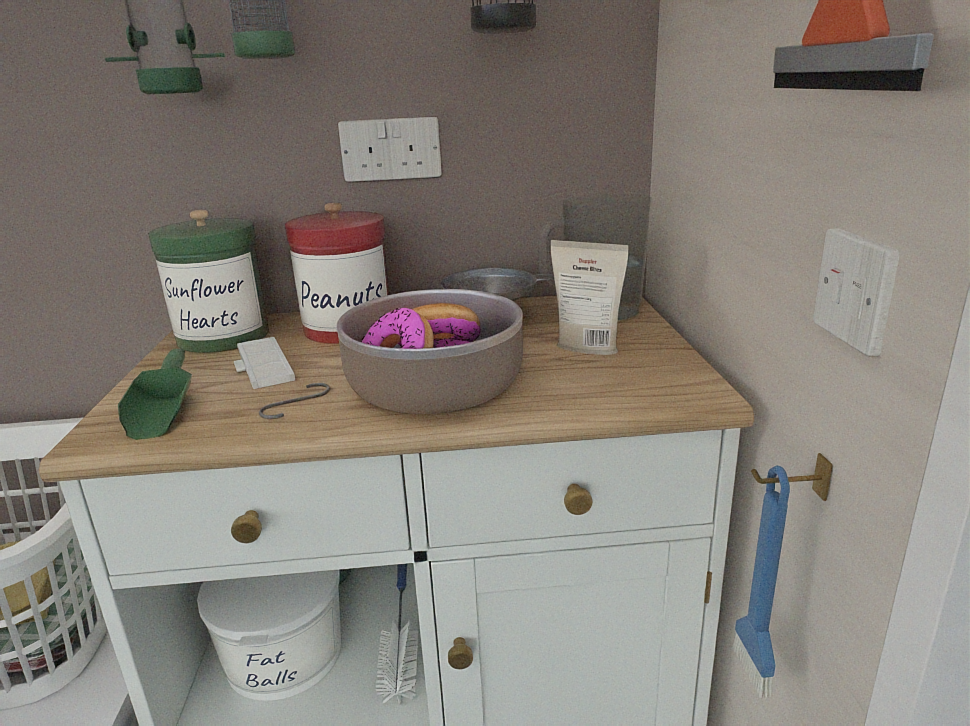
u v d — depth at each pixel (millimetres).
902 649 533
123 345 1094
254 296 947
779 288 687
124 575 748
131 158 990
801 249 640
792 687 718
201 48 944
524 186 1053
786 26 639
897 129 498
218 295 905
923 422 492
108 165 991
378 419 727
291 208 1036
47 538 759
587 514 767
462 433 699
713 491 770
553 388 781
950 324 459
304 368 866
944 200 457
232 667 904
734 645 739
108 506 711
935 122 460
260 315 964
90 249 1033
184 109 971
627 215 1011
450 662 795
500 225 1073
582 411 725
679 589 821
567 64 992
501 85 995
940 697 523
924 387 488
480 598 809
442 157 1027
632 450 740
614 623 842
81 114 963
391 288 1096
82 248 1032
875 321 525
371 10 944
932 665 509
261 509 728
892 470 530
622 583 819
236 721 895
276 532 741
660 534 789
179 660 918
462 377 696
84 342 1087
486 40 971
